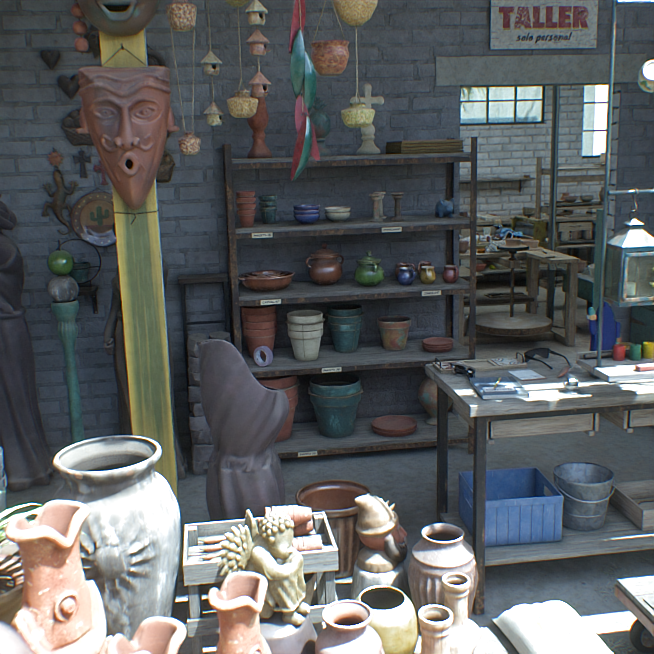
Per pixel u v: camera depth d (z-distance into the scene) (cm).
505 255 750.3
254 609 197.5
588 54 482.6
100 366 478.3
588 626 286.1
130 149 295.7
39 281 463.1
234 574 206.9
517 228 842.4
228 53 452.9
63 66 442.0
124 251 314.9
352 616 258.2
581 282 756.4
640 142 498.5
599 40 482.0
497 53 474.7
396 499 416.2
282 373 448.1
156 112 297.1
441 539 312.4
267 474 320.2
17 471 441.9
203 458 453.0
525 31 473.1
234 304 435.8
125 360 437.4
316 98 438.7
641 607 270.7
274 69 458.2
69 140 448.3
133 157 295.9
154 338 323.6
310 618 291.2
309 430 487.0
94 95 292.6
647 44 486.7
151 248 316.2
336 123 469.7
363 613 256.1
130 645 177.1
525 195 1053.7
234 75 455.7
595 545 321.1
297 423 500.2
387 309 497.1
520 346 723.9
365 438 470.7
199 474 454.9
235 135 462.8
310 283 472.9
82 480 261.4
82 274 451.5
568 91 1033.6
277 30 454.5
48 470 455.0
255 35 282.1
